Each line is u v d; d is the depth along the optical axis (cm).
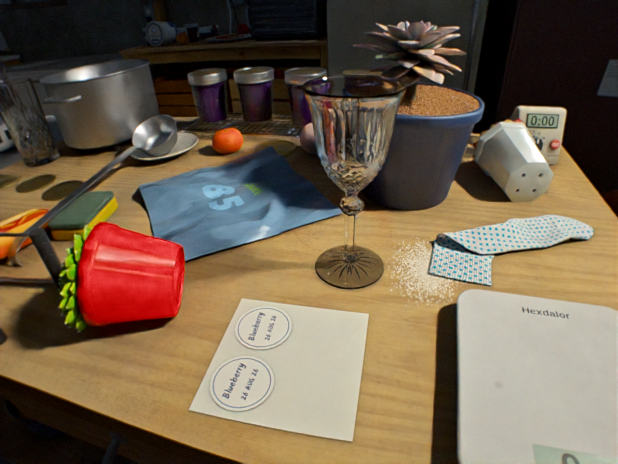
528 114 52.5
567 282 33.7
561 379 23.3
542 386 23.0
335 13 134.8
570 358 24.7
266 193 47.5
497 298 30.1
